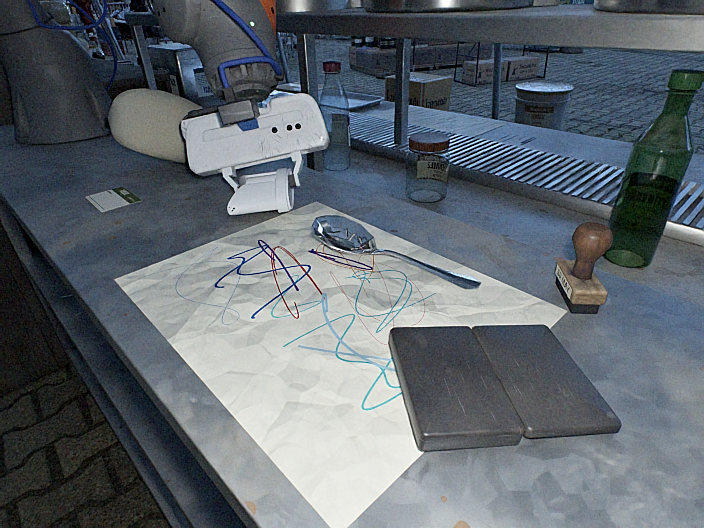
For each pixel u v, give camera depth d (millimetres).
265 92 619
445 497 272
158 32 11697
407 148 1052
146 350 395
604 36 451
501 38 526
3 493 1192
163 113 734
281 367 371
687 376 349
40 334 1502
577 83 5866
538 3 696
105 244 570
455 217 784
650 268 625
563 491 273
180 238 578
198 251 546
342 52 9792
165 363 380
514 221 764
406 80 1002
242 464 296
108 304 457
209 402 342
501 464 289
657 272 616
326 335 404
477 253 520
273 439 311
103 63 1749
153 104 729
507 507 265
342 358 378
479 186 903
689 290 578
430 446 289
